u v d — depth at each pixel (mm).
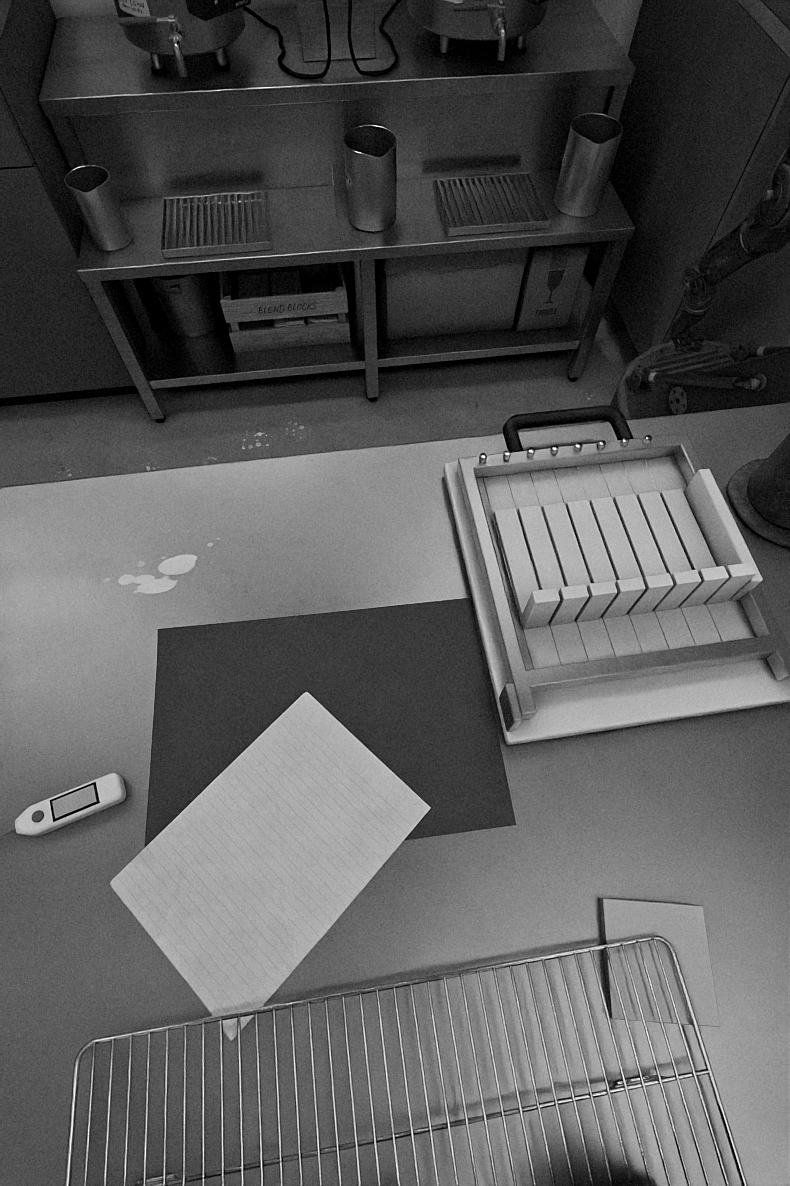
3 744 518
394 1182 393
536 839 491
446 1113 395
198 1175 381
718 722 539
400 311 1756
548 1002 440
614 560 579
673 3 1516
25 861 476
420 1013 435
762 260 1546
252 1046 425
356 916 463
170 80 1362
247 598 587
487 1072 420
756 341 1790
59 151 1409
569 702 524
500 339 1848
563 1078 420
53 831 487
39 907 462
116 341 1590
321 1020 432
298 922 460
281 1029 429
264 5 1538
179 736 523
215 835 487
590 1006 439
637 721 518
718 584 531
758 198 1396
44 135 1336
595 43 1485
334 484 652
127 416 1873
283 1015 433
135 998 436
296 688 545
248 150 1486
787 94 1211
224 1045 425
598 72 1429
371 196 1414
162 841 484
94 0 1482
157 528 622
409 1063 422
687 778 516
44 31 1412
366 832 490
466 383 1966
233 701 538
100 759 513
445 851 485
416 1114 409
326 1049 425
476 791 507
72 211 1441
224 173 1523
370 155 1335
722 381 1327
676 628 559
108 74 1369
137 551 608
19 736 521
